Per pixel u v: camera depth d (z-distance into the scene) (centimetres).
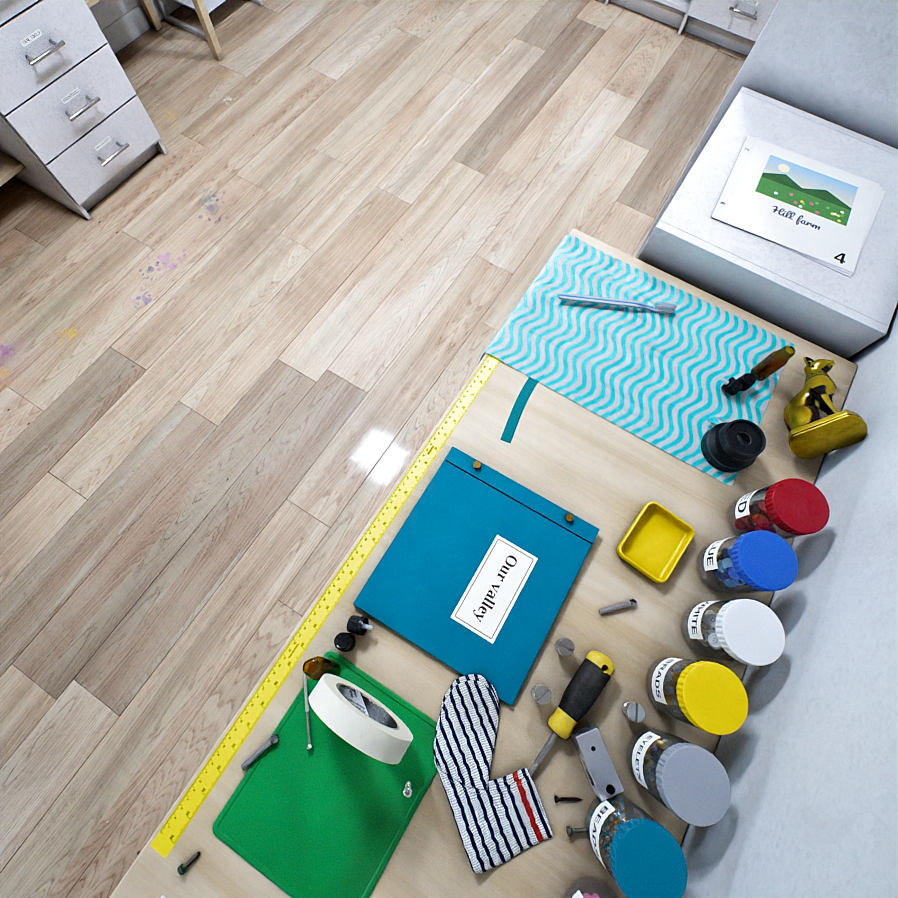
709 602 56.5
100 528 149.3
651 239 76.6
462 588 58.9
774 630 50.5
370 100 218.4
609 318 74.1
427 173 204.4
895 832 33.9
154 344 172.1
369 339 175.7
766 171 78.8
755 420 69.0
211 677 136.2
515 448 66.4
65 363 168.2
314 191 198.9
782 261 72.8
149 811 125.1
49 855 121.3
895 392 61.3
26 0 140.7
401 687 55.8
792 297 71.9
